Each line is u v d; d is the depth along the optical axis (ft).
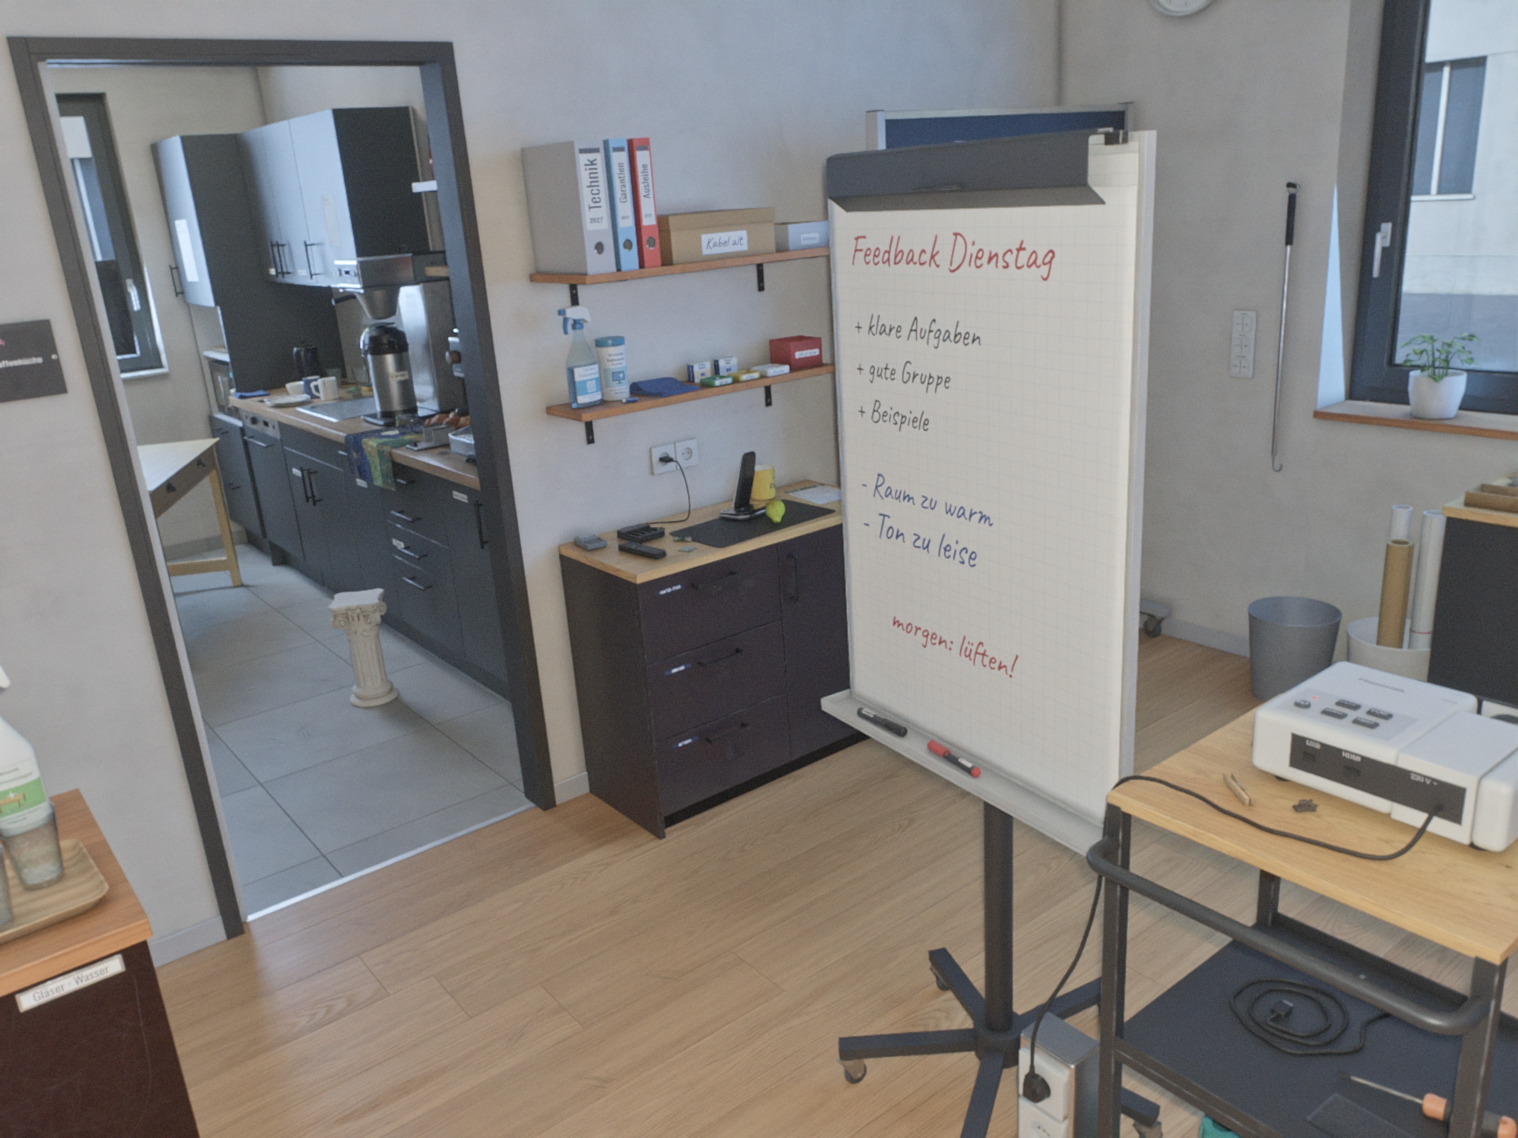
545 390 10.787
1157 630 14.714
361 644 14.314
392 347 15.682
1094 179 5.209
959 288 6.087
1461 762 4.549
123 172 19.762
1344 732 4.844
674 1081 8.041
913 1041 7.726
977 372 6.113
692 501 12.076
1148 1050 5.496
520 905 10.172
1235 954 6.107
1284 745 5.037
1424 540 11.576
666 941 9.543
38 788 5.860
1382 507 12.374
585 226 9.631
